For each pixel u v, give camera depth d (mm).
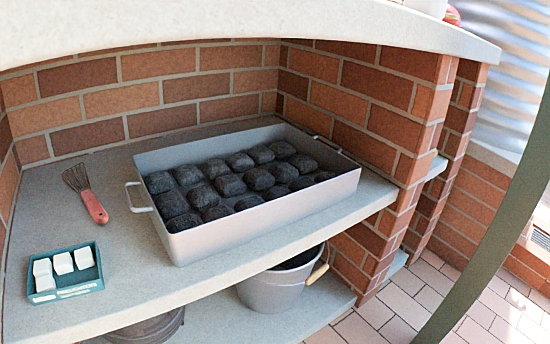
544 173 395
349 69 734
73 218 498
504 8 692
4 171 468
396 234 775
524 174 432
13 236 420
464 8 799
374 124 713
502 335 750
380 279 902
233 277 453
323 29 276
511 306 858
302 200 533
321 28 274
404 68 599
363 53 682
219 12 210
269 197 567
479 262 545
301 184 601
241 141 744
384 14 317
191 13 198
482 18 761
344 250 917
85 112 678
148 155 610
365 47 671
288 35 259
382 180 716
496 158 838
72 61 599
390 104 658
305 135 746
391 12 322
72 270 382
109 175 645
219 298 870
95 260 417
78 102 654
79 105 659
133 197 581
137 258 439
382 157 716
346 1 275
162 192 584
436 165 816
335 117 822
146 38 188
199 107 884
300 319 821
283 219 526
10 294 314
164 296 384
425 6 460
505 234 484
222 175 645
